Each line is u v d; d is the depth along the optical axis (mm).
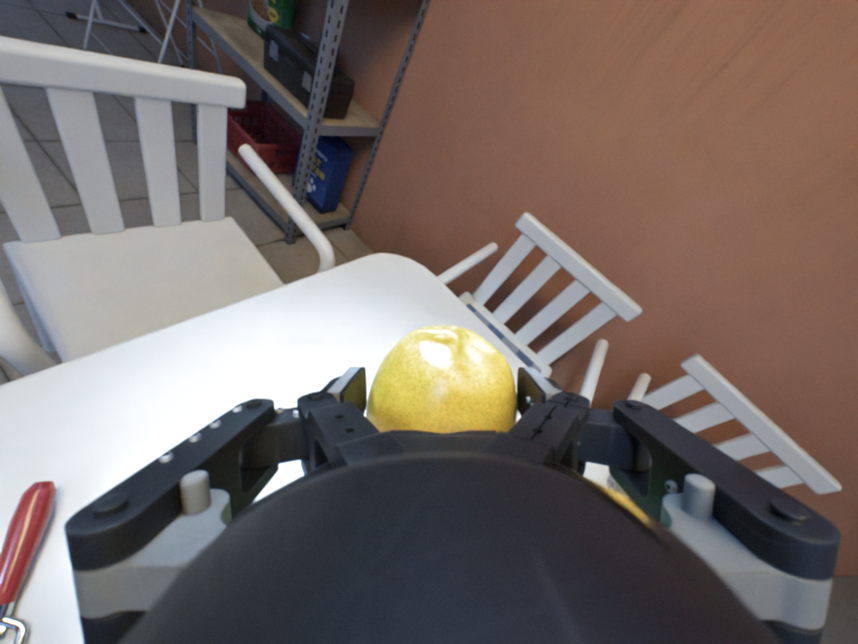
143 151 718
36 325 860
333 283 634
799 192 866
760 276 974
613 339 1292
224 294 834
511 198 1307
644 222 1086
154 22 2231
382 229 1768
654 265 1117
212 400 420
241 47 1339
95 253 751
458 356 139
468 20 1152
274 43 1223
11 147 579
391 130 1500
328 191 1632
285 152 1886
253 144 1555
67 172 1318
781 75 809
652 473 88
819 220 865
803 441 1069
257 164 844
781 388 1048
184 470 73
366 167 1612
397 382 139
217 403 421
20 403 340
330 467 76
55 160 1326
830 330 933
